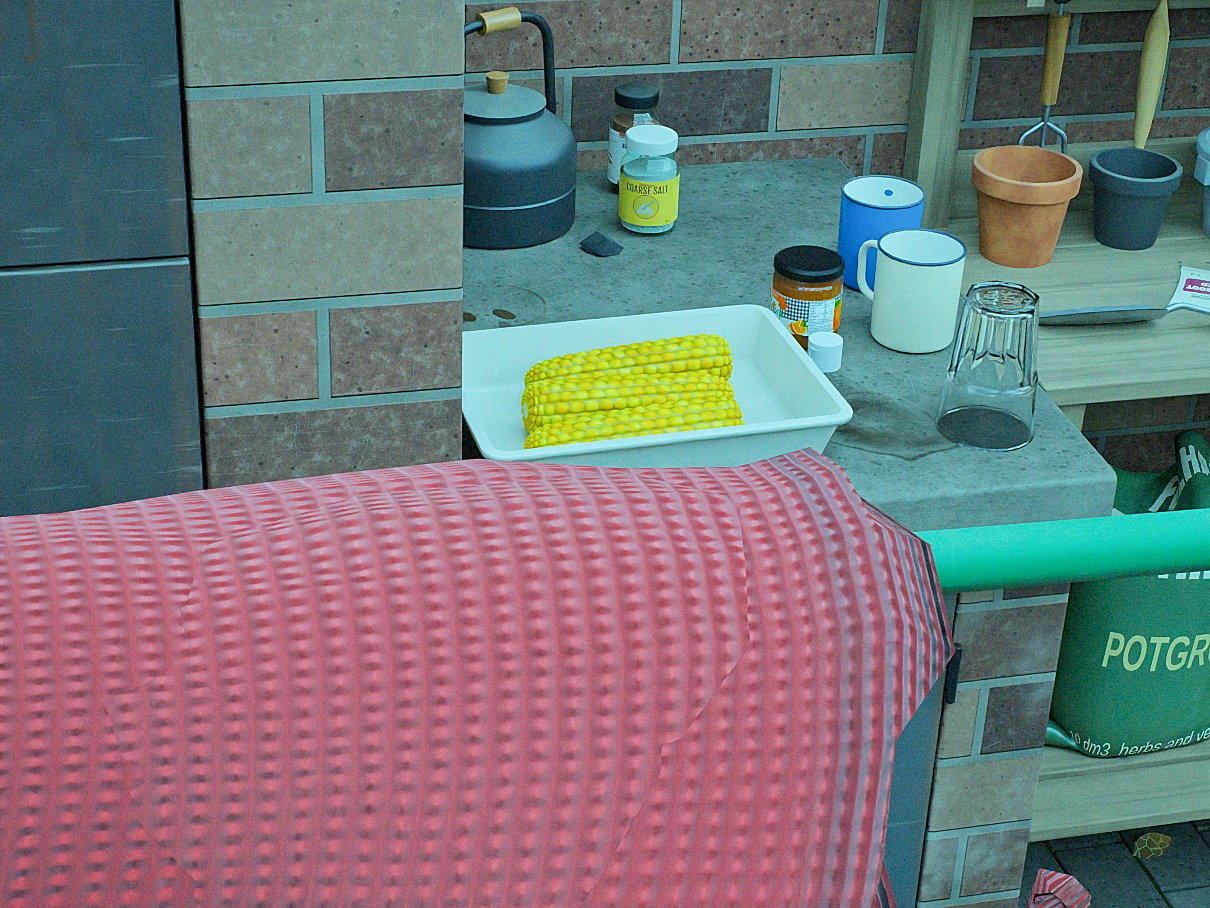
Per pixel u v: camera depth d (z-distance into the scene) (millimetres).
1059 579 139
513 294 2116
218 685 121
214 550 125
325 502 129
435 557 125
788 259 2016
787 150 2458
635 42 2353
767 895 122
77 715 120
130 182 1553
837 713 123
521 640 124
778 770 123
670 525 128
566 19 2322
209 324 1626
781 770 123
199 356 1650
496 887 122
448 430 1718
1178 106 2550
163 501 129
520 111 2180
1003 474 1843
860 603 125
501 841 123
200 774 121
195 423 1656
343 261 1628
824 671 124
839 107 2448
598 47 2346
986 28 2444
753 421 1905
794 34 2392
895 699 123
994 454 1873
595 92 2370
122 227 1568
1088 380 2174
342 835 123
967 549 137
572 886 123
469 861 122
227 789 121
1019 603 1938
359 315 1652
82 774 120
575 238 2237
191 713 121
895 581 126
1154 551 140
